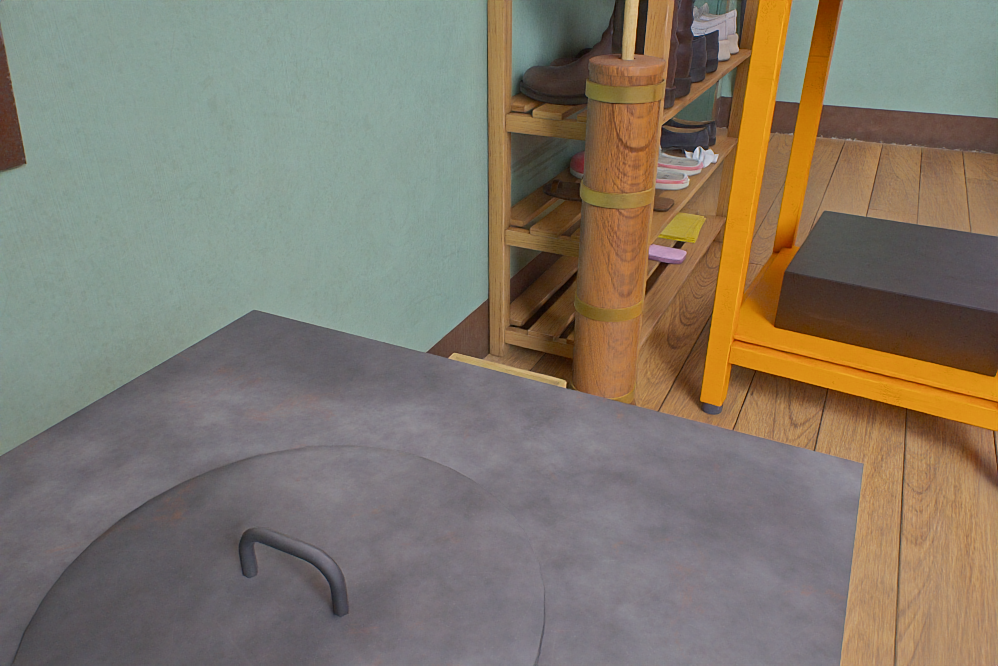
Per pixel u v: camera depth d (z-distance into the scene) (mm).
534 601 299
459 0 1136
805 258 1269
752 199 1132
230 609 295
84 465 383
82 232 664
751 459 384
